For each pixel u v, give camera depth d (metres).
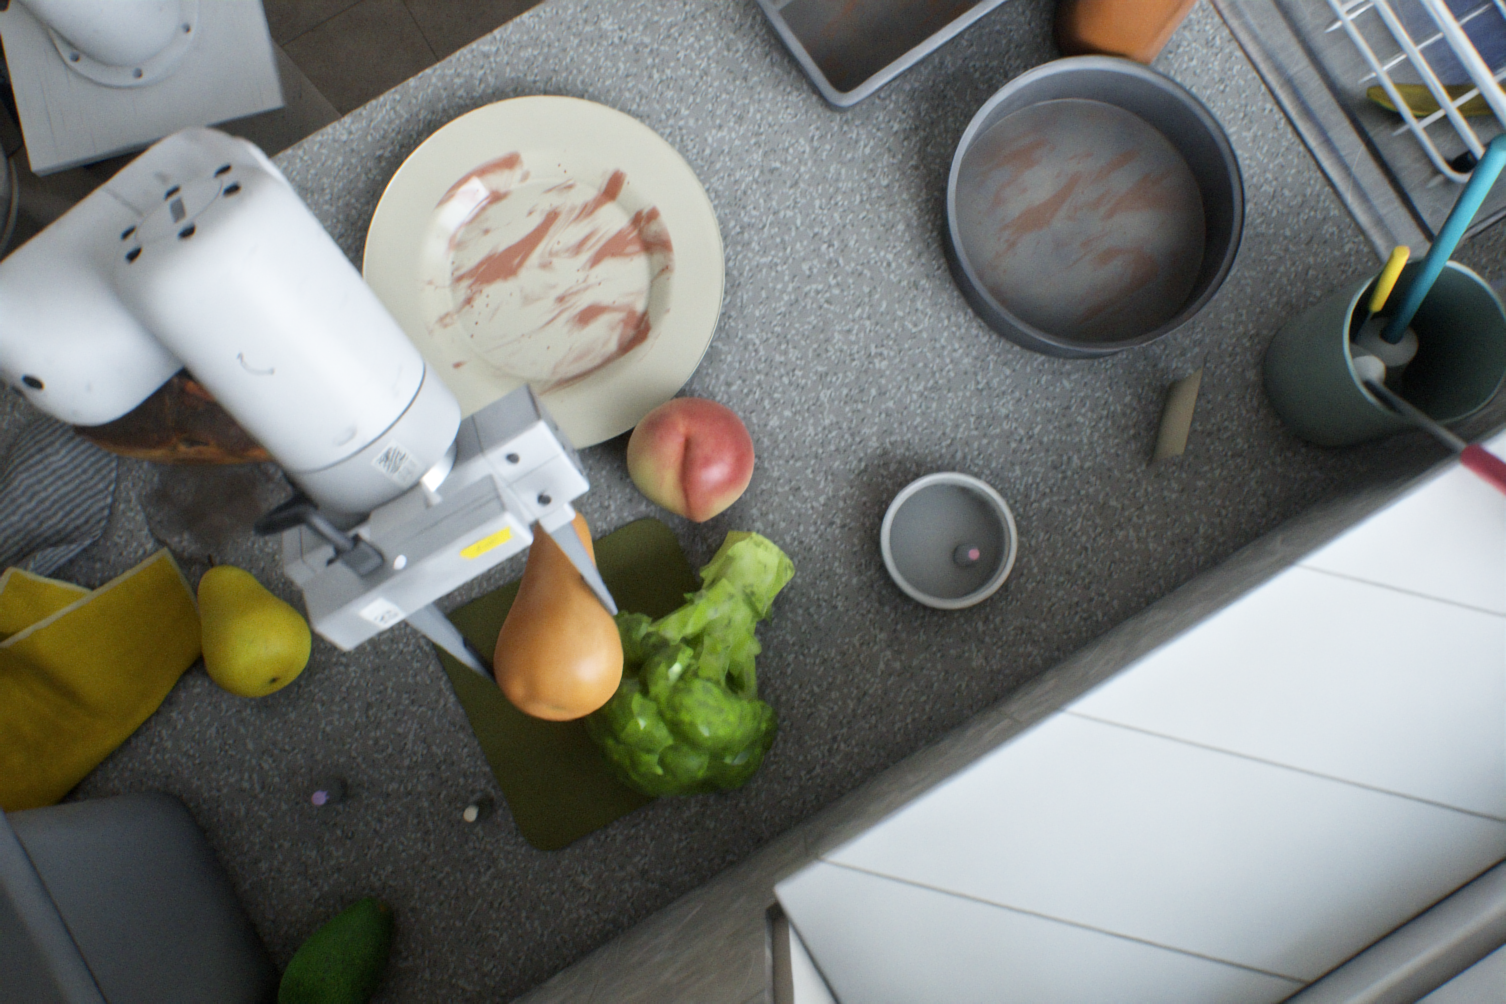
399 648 0.835
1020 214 0.863
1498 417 0.765
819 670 0.836
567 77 0.872
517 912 0.820
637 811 0.826
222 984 0.734
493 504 0.481
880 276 0.861
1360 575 0.652
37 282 0.475
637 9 0.877
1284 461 0.851
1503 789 0.643
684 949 0.676
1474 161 0.853
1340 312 0.744
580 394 0.833
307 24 1.817
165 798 0.803
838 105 0.801
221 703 0.831
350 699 0.832
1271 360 0.842
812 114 0.871
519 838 0.824
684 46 0.875
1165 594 0.842
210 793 0.825
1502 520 0.655
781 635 0.838
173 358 0.510
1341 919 0.636
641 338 0.843
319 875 0.821
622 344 0.849
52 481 0.836
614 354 0.848
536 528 0.658
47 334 0.472
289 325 0.455
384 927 0.789
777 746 0.831
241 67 1.026
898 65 0.802
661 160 0.844
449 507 0.487
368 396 0.485
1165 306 0.858
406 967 0.816
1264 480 0.850
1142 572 0.843
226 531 0.840
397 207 0.839
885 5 0.876
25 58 1.025
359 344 0.478
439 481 0.531
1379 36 0.883
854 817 0.744
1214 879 0.637
